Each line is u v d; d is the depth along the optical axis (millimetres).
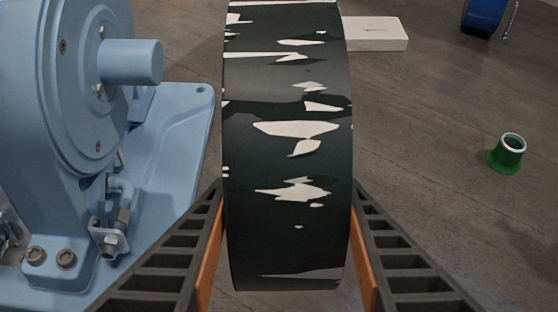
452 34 639
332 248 155
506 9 702
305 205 147
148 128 464
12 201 312
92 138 319
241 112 143
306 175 144
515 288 370
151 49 311
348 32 598
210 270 128
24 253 352
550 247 398
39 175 290
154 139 454
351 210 150
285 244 153
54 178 293
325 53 150
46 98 255
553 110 532
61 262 321
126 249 352
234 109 143
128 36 376
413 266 124
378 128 501
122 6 356
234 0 174
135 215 396
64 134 280
